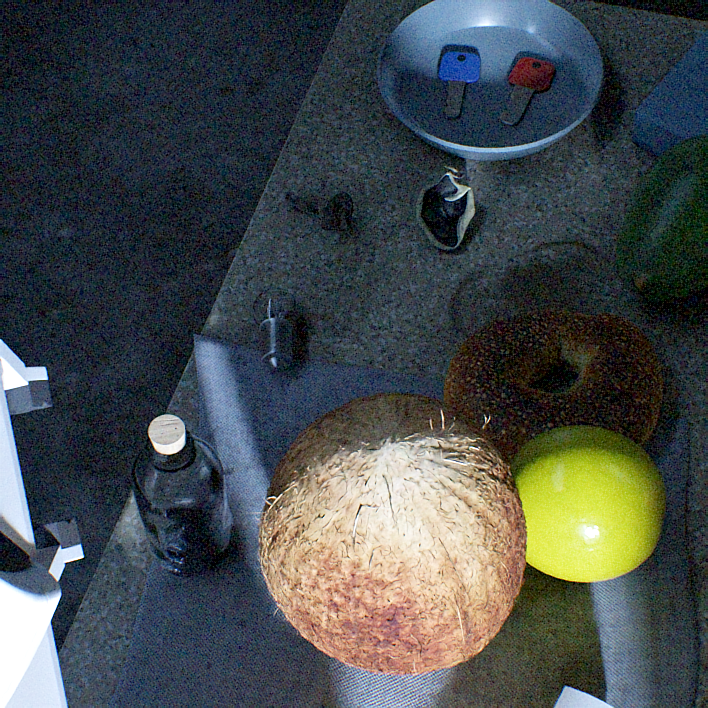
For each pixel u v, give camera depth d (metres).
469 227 0.863
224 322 0.835
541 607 0.735
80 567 1.770
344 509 0.624
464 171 0.885
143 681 0.723
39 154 2.117
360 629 0.644
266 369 0.814
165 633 0.736
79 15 2.261
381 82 0.894
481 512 0.634
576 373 0.807
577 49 0.915
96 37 2.235
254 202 2.053
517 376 0.778
